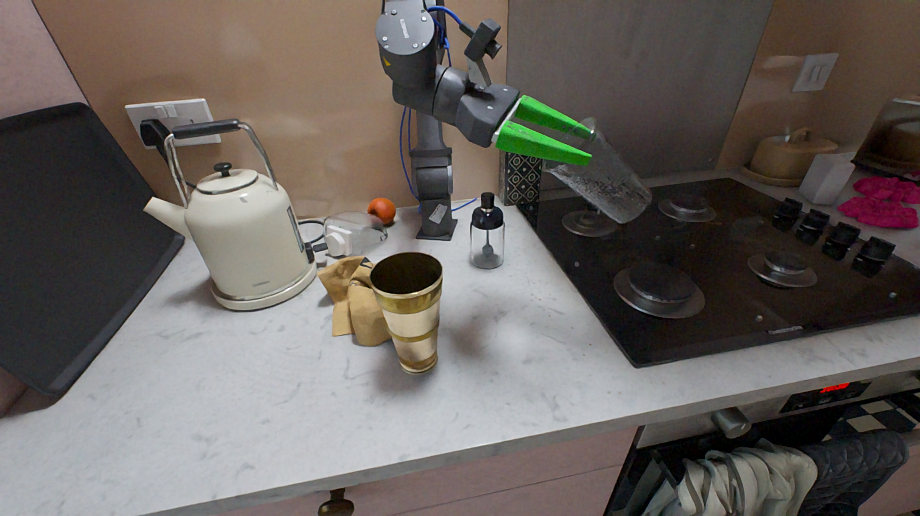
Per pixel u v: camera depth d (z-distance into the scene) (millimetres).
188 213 580
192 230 584
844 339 533
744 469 530
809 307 577
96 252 639
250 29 697
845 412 604
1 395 500
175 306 670
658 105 922
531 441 446
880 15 894
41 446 458
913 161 888
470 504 557
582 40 811
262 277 630
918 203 838
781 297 599
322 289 689
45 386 507
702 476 539
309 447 440
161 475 421
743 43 876
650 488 633
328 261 766
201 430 465
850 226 697
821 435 638
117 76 700
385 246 803
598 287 642
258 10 684
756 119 988
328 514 437
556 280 677
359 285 614
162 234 806
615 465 575
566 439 458
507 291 658
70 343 555
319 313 635
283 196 634
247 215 577
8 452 453
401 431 451
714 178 1007
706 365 508
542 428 445
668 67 875
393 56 362
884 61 962
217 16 678
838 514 675
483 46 383
